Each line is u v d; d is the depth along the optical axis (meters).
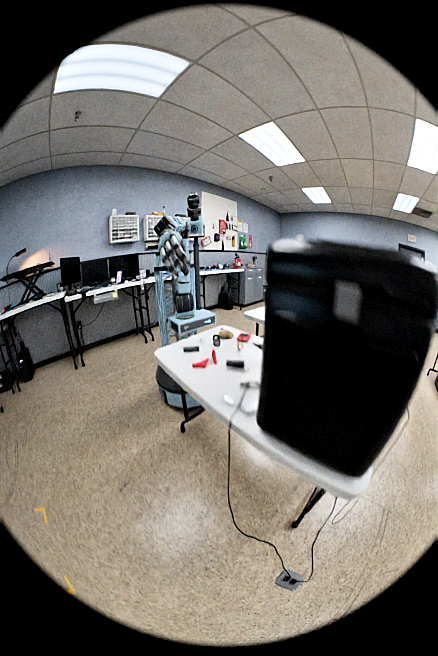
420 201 1.462
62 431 0.934
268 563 0.379
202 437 1.177
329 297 0.293
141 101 0.830
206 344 1.126
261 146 1.948
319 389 0.337
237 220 4.359
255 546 0.480
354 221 4.137
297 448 0.397
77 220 1.805
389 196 2.106
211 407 0.648
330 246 0.277
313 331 0.320
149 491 0.746
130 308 2.847
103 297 1.955
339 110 0.783
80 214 1.811
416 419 0.849
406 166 0.947
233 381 0.782
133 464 0.895
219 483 0.848
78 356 2.118
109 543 0.359
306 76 0.507
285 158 2.198
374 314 0.232
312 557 0.345
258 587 0.256
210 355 0.999
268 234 5.560
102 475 0.747
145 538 0.469
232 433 1.213
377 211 3.187
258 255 5.319
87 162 1.506
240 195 4.233
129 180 2.223
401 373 0.199
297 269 0.326
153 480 0.821
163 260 0.601
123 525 0.498
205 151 2.130
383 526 0.294
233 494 0.780
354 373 0.274
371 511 0.435
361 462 0.265
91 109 0.604
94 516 0.469
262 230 5.266
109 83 0.402
